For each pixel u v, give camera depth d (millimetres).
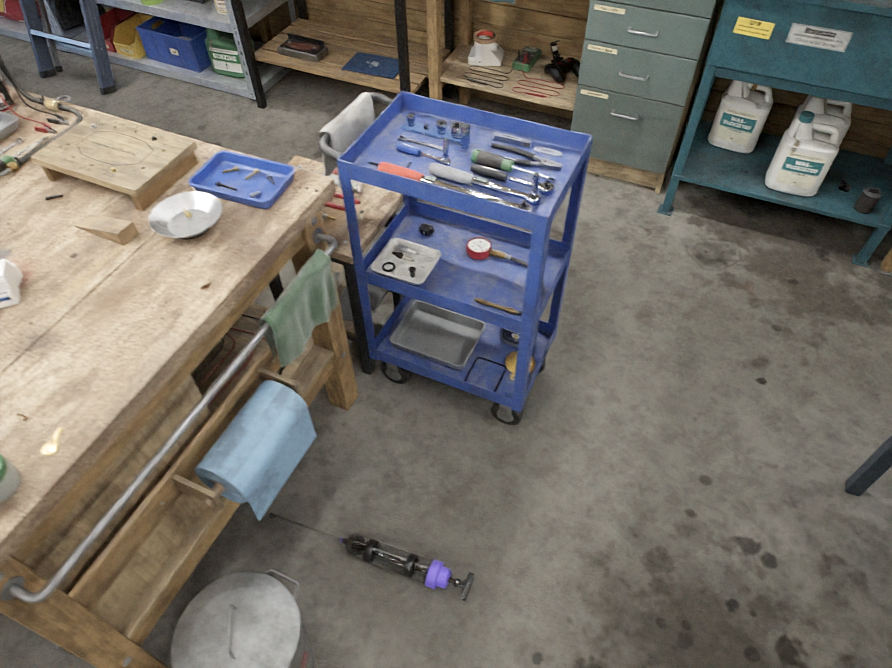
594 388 2123
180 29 3602
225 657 1319
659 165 2647
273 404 1392
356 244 1647
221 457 1309
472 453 1975
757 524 1818
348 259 1710
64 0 3608
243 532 1824
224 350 1849
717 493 1880
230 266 1293
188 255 1315
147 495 1318
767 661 1594
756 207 2698
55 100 1704
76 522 1156
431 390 2127
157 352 1154
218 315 1239
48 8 3446
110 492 1213
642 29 2298
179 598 1710
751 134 2545
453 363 1951
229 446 1325
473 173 1496
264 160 1470
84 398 1092
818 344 2228
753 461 1944
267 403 1392
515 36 2958
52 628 1135
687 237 2585
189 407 1354
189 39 3535
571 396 2104
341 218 1798
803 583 1713
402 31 2594
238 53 3108
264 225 1371
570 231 1739
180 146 1452
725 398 2091
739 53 2118
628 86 2467
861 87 2039
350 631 1651
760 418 2040
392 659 1608
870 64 1984
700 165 2575
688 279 2436
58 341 1174
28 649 1635
